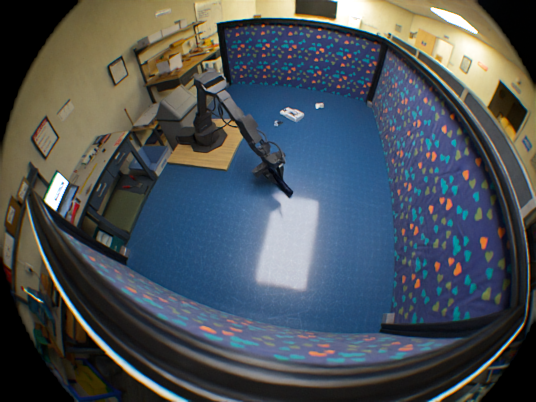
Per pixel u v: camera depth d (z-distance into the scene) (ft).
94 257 1.078
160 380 0.181
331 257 2.216
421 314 1.219
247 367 0.240
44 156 1.748
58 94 1.548
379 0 8.902
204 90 1.864
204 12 6.669
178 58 5.400
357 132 3.376
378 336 1.401
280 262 2.195
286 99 3.917
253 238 2.343
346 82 3.763
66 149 2.712
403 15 9.322
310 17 13.794
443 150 1.361
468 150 0.955
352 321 1.804
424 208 1.686
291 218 2.478
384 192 2.684
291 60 3.593
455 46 5.210
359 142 3.228
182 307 1.218
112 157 3.314
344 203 2.587
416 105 1.867
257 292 2.015
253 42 3.277
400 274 1.899
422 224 1.679
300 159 2.978
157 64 4.951
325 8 12.131
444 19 3.934
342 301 1.939
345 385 0.196
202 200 2.611
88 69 2.342
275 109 3.695
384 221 2.441
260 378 0.212
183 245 2.273
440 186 1.415
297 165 2.916
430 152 1.620
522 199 0.793
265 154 2.377
